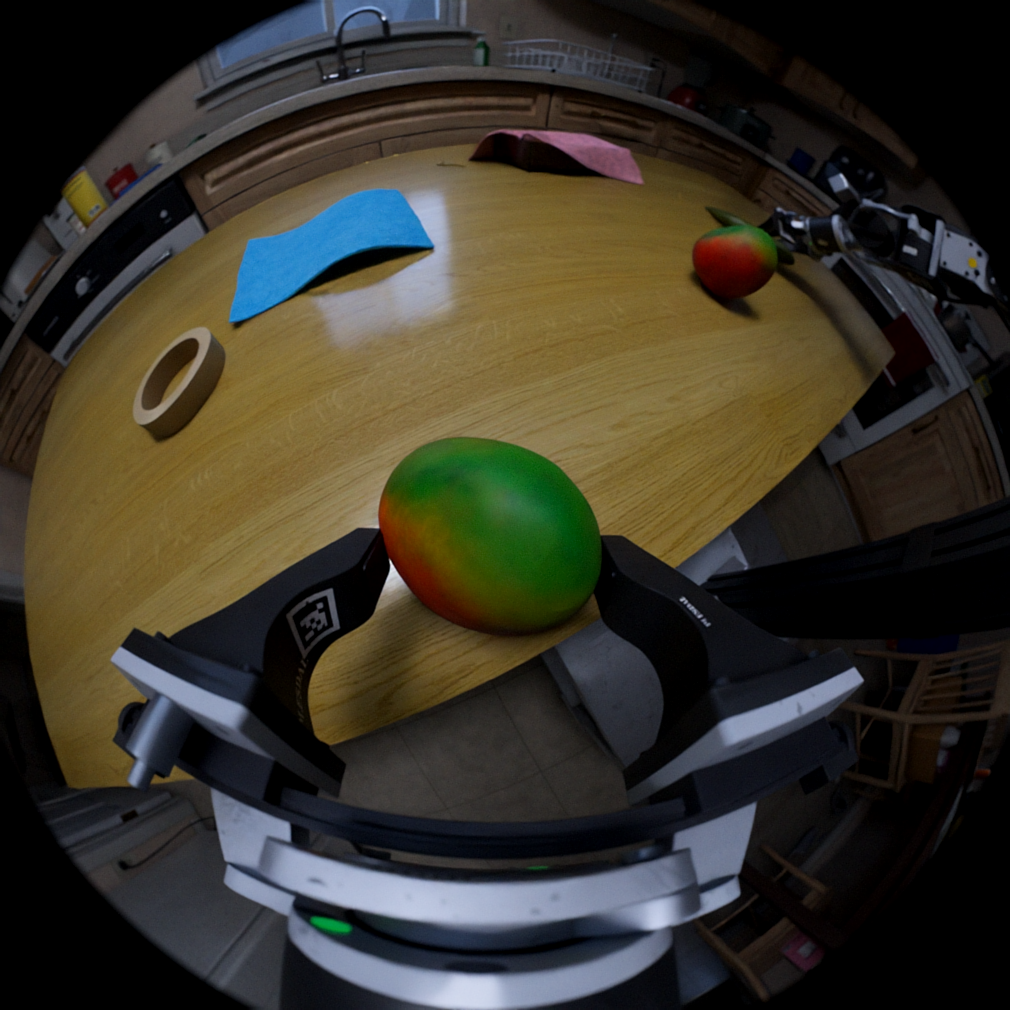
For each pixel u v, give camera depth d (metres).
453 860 0.618
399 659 0.136
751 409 0.190
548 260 0.217
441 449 0.090
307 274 0.191
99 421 0.158
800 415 0.197
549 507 0.068
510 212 0.243
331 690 0.129
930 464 0.495
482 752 0.734
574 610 0.081
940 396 0.357
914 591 0.092
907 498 0.644
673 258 0.241
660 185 0.336
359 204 0.215
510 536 0.067
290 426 0.164
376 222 0.203
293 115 0.207
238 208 0.344
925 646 0.627
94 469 0.145
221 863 0.316
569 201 0.263
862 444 0.799
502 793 0.701
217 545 0.142
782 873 0.393
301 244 0.215
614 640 0.385
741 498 0.169
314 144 0.304
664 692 0.072
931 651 0.578
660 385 0.186
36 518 0.117
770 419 0.190
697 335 0.206
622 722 0.356
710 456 0.175
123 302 0.220
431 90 0.273
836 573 0.175
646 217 0.270
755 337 0.218
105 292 0.232
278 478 0.155
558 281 0.209
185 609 0.130
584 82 0.284
